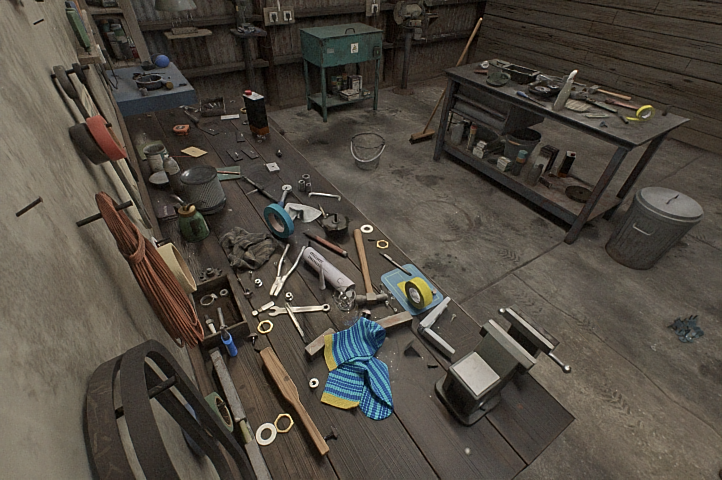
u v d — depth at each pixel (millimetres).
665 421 1625
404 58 4604
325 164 3329
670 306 2136
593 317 2060
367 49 3791
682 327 2022
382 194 2972
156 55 2467
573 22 4256
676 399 1704
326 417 778
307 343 916
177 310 411
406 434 756
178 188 1382
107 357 268
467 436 756
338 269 1119
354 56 3753
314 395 815
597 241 2578
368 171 3251
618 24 3893
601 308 2112
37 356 177
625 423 1614
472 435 758
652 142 2338
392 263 1145
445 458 724
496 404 793
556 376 1778
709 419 1636
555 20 4417
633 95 4010
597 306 2123
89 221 335
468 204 2892
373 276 1100
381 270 1120
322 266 1063
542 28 4581
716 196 3073
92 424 188
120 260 448
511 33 4955
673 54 3607
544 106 2316
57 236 271
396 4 4166
